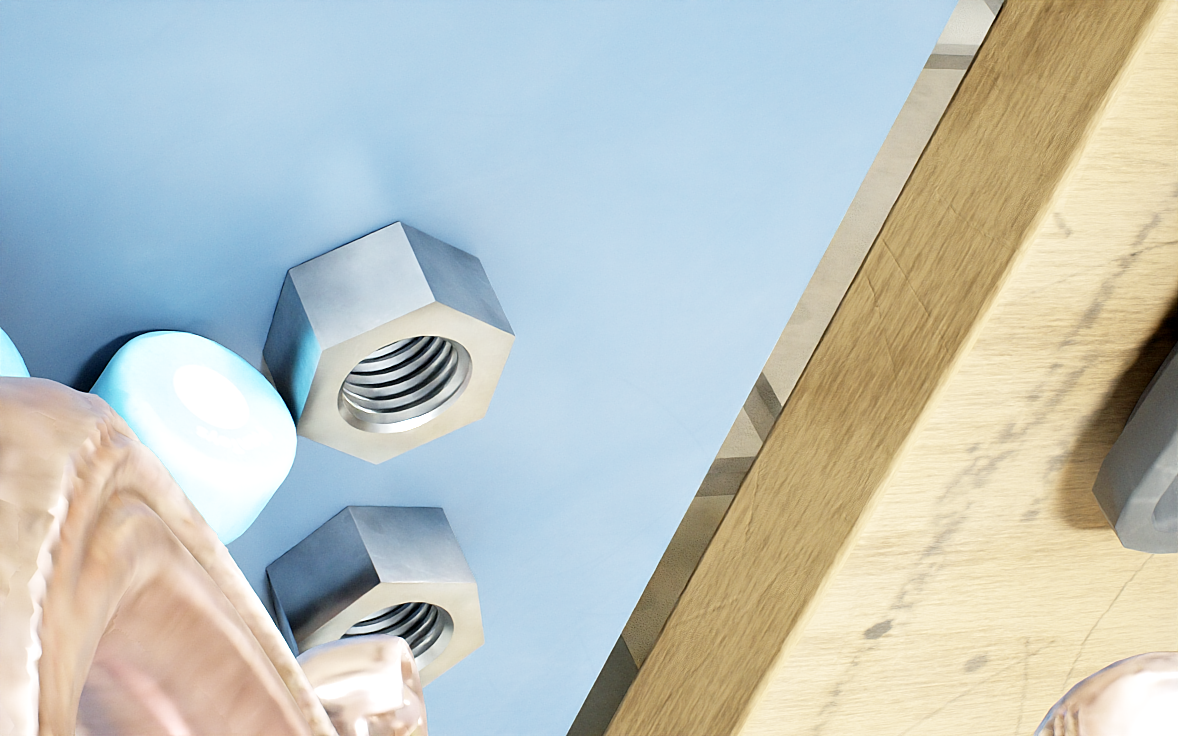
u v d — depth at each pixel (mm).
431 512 498
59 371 442
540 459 501
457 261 451
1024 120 561
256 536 488
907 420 595
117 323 439
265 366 458
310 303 440
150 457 75
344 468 484
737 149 463
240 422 435
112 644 76
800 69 455
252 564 493
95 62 401
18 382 73
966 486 612
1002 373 588
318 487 485
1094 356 595
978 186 573
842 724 663
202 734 83
